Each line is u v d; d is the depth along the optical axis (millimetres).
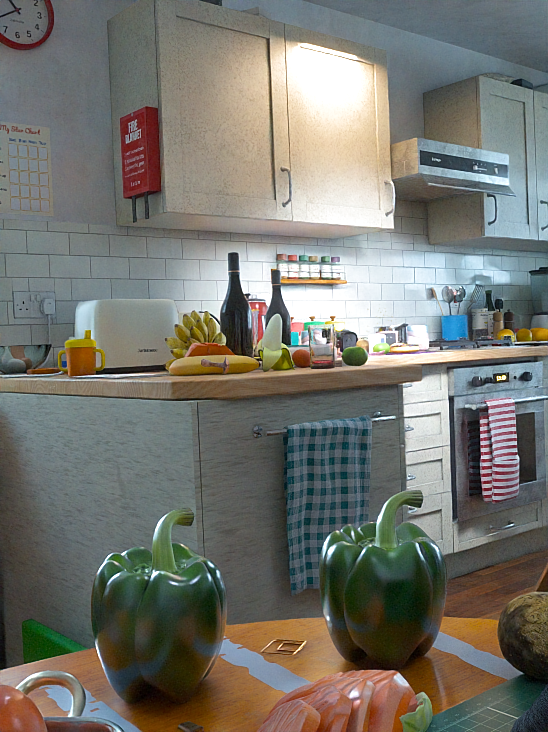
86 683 562
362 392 1865
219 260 3316
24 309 2810
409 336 3263
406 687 471
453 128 3947
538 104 4116
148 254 3113
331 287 3691
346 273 3748
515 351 3502
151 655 502
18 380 2180
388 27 3931
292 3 3561
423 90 4084
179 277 3198
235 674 567
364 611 546
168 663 504
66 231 2908
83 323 2192
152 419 1689
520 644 517
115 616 506
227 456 1634
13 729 405
